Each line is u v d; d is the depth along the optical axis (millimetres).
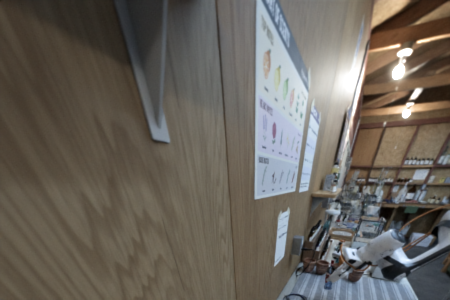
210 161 286
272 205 575
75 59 144
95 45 152
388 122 4031
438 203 4090
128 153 185
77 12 141
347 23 849
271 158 481
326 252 1497
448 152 4004
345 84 1208
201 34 229
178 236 264
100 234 179
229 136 313
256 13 305
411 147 4148
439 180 4250
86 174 161
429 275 3075
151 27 162
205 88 249
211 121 270
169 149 222
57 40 135
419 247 4339
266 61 359
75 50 143
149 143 200
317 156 1006
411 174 4356
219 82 268
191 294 322
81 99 150
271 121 433
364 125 4179
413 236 4366
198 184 275
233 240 408
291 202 767
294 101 527
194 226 288
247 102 336
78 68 146
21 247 140
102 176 171
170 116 215
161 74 176
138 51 173
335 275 783
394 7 1655
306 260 1283
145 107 187
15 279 141
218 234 351
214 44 248
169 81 206
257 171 429
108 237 186
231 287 457
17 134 128
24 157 132
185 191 256
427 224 4708
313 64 594
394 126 4050
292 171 670
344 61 999
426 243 4311
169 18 194
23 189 135
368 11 1261
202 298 356
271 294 858
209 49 243
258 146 406
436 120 3800
